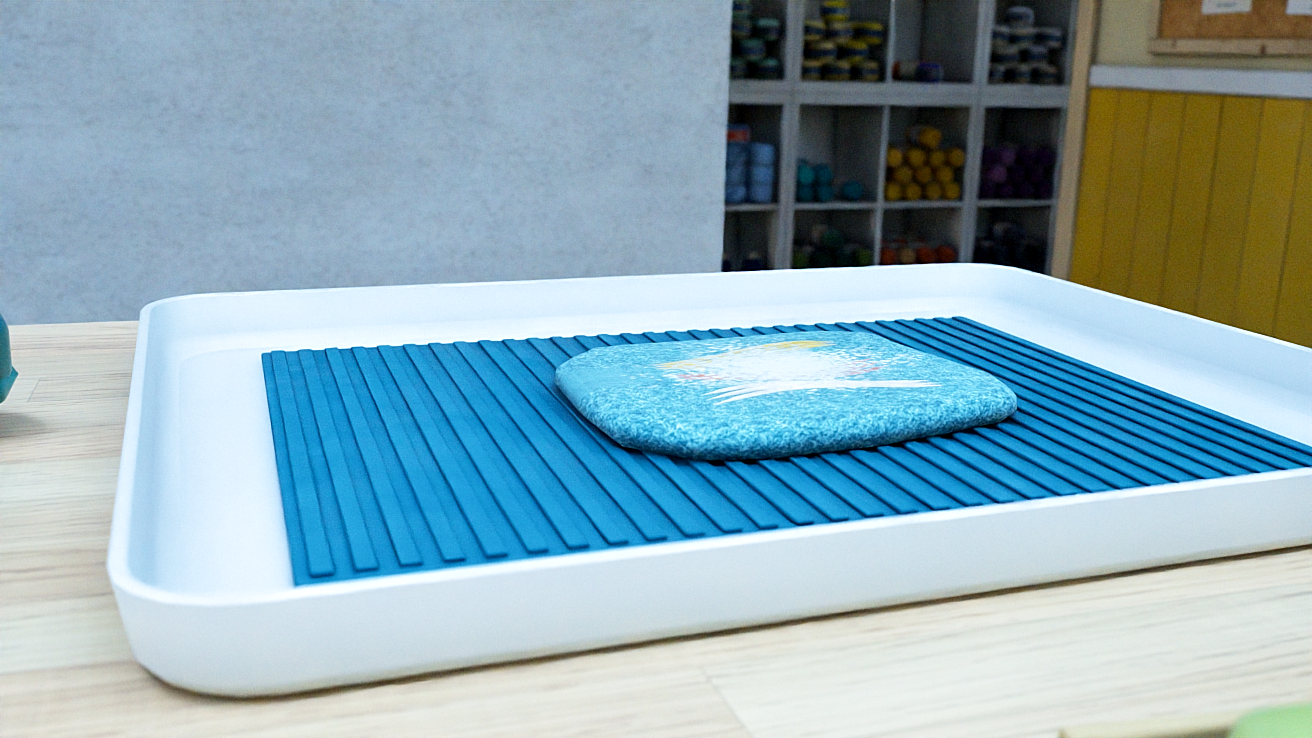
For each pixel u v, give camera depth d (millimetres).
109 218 1845
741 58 4212
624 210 2090
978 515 329
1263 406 527
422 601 281
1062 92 4572
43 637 307
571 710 279
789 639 316
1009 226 4661
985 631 323
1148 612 337
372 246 1975
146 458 385
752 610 315
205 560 345
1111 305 634
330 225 1947
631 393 453
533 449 434
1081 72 3005
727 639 315
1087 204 3031
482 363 542
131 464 348
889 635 319
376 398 485
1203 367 574
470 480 401
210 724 270
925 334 626
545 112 2010
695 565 303
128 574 278
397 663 285
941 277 715
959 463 430
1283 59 2455
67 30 1769
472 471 410
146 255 1873
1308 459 439
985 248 4691
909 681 296
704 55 2070
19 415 484
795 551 312
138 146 1834
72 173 1815
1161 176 2783
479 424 460
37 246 1824
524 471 406
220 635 268
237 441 447
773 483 406
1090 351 618
